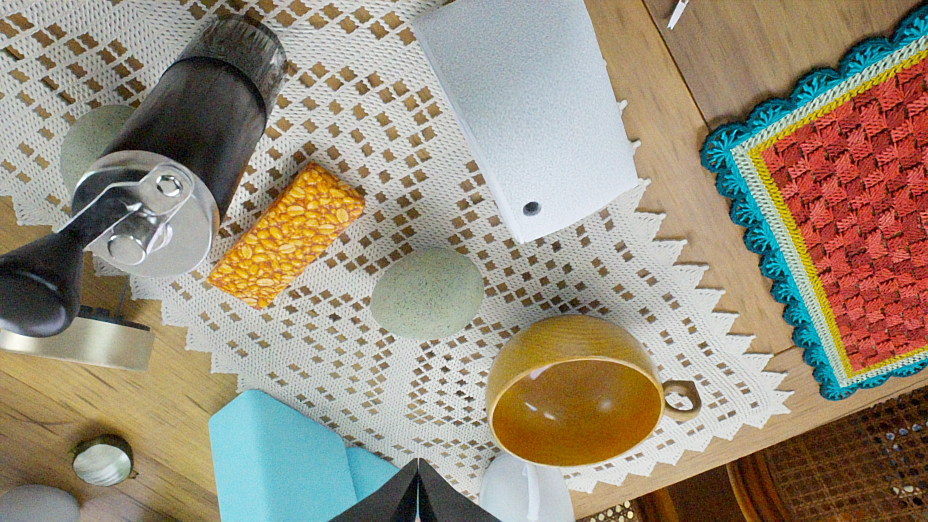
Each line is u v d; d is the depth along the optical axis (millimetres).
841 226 435
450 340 493
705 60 364
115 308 465
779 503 658
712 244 446
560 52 308
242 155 273
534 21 314
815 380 539
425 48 329
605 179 337
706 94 377
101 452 540
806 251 451
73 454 573
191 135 244
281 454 497
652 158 403
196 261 244
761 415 562
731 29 354
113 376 510
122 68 356
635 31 353
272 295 440
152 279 447
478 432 564
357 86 367
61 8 333
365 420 549
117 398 527
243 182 401
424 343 498
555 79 306
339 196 392
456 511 197
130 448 556
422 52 354
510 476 552
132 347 414
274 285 434
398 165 397
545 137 308
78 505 617
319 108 372
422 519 231
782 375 530
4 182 395
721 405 551
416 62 357
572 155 315
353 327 481
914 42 358
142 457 578
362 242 436
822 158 402
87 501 620
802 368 529
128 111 339
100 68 353
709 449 594
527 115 305
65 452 571
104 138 326
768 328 499
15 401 526
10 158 385
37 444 563
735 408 555
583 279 459
